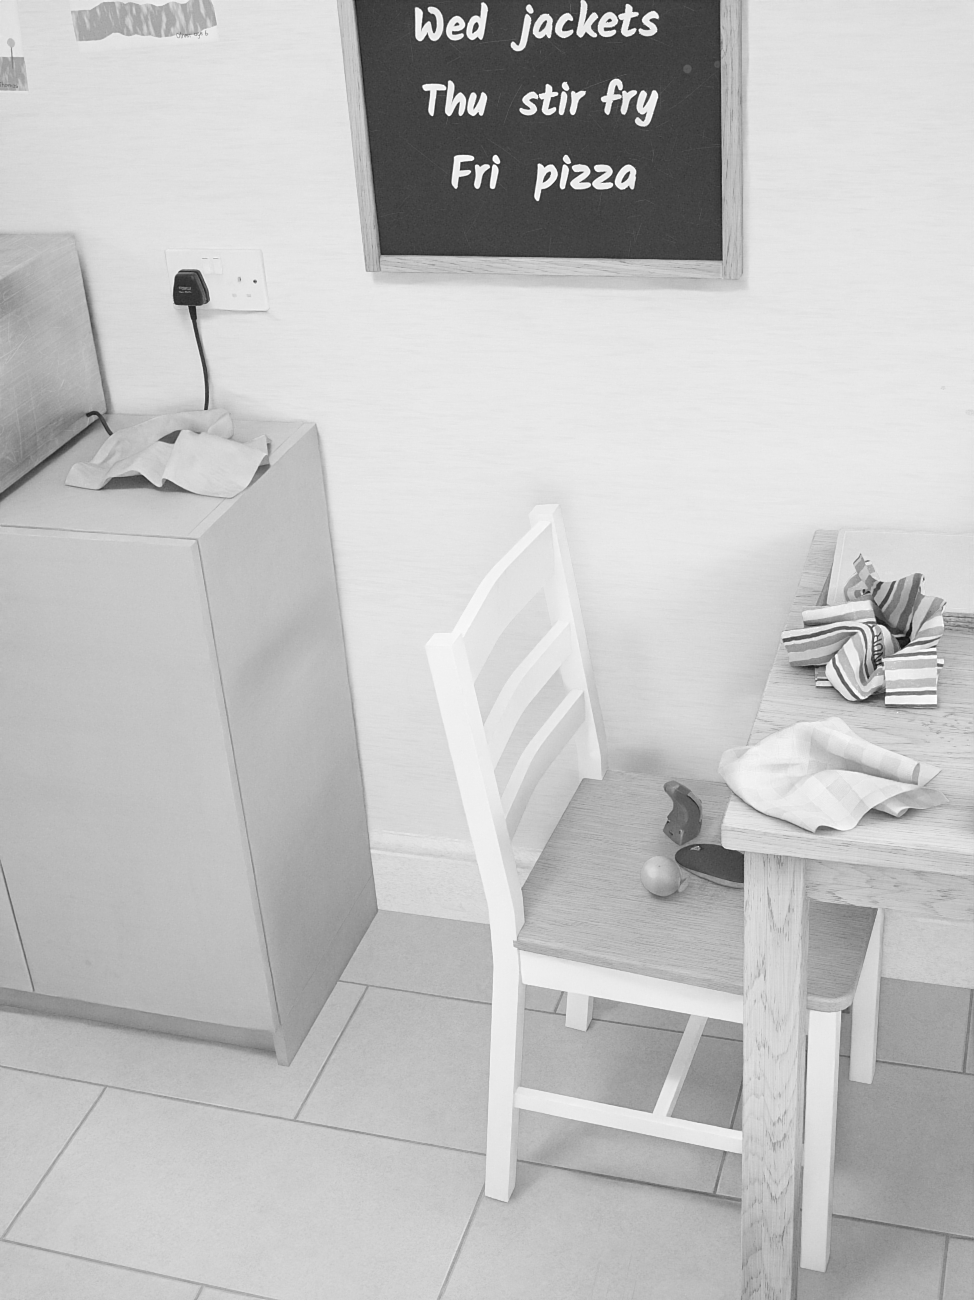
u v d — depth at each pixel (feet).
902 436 7.118
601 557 7.830
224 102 7.296
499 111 6.902
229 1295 7.007
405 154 7.110
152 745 7.359
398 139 7.087
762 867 5.578
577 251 7.093
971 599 6.501
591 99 6.766
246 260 7.600
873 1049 7.687
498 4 6.692
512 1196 7.375
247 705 7.405
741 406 7.269
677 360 7.255
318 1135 7.781
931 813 5.432
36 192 7.783
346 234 7.427
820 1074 6.366
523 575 6.768
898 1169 7.343
